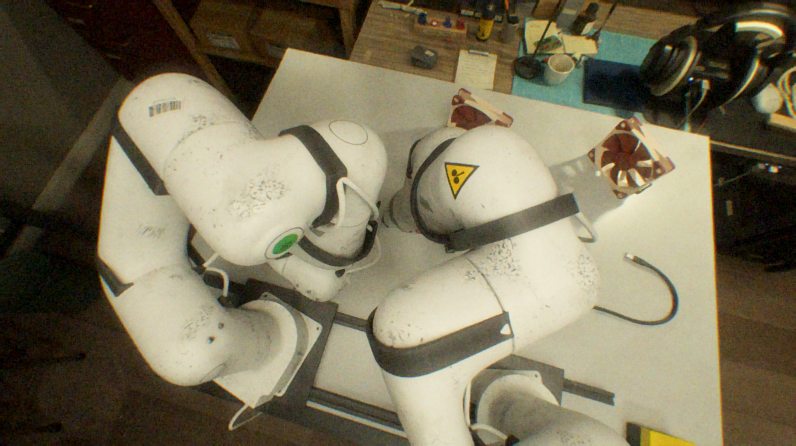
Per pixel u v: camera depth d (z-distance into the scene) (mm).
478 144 229
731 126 858
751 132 851
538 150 719
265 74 1877
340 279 444
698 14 994
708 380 565
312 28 1327
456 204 242
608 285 620
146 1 1271
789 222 1216
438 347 200
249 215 200
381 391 565
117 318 1436
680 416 547
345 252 355
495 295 214
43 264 1377
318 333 568
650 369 572
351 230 320
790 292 1439
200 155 209
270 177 211
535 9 982
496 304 210
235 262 221
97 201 1624
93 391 1341
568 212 218
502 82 918
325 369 578
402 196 473
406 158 716
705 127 857
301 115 757
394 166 710
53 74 1467
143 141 225
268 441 1275
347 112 759
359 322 584
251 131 236
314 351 563
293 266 435
